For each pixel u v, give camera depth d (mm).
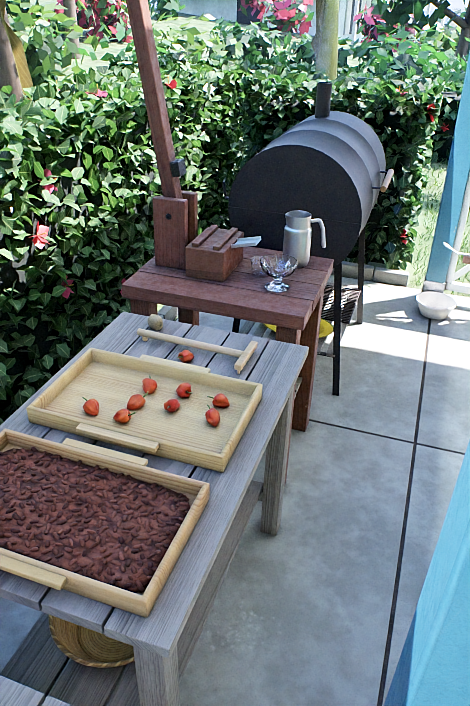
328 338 3291
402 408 2755
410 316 3542
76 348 2862
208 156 3968
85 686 1414
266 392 1561
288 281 2059
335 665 1683
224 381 1537
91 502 1187
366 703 1589
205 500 1201
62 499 1185
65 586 1023
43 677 1430
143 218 3191
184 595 1031
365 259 4071
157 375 1600
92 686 1415
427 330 3405
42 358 2468
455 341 3300
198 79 3305
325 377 2960
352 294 3268
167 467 1307
